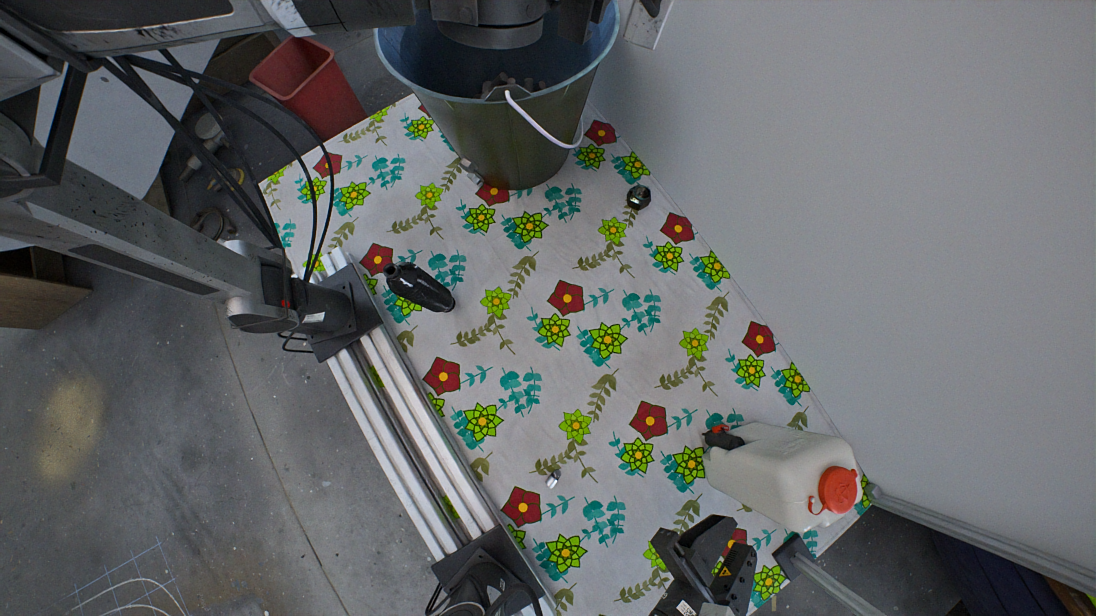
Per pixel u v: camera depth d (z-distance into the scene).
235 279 0.258
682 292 0.507
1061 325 0.172
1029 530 0.247
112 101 0.623
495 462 0.456
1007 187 0.167
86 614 0.999
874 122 0.223
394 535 1.113
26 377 1.181
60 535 1.054
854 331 0.353
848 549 1.109
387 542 1.107
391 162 0.545
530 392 0.476
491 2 0.110
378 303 0.498
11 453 1.113
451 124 0.363
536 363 0.484
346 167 0.543
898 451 0.371
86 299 1.260
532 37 0.131
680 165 0.469
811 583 1.086
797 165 0.308
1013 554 0.256
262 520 1.107
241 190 0.236
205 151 0.189
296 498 1.128
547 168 0.490
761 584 0.425
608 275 0.510
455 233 0.521
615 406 0.473
